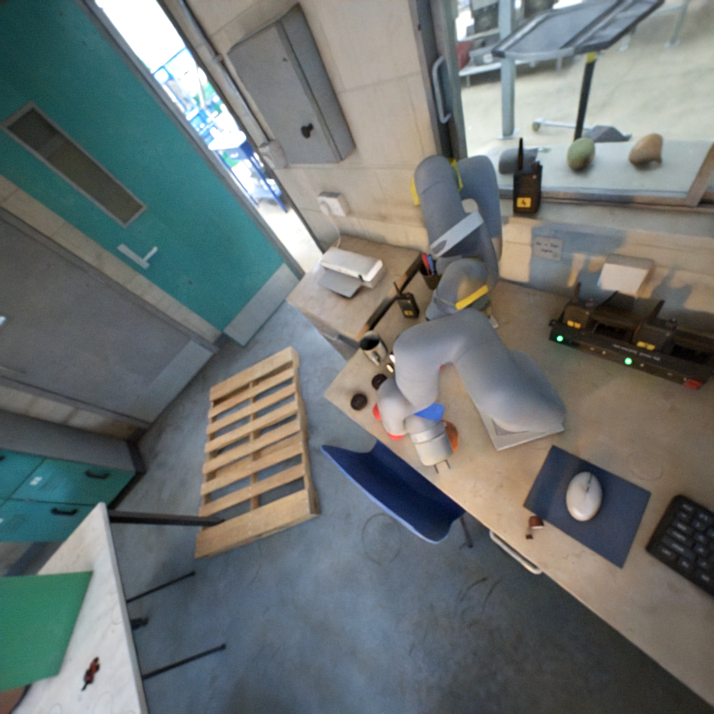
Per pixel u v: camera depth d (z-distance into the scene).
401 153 0.882
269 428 2.079
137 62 1.581
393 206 1.100
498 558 1.224
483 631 1.135
